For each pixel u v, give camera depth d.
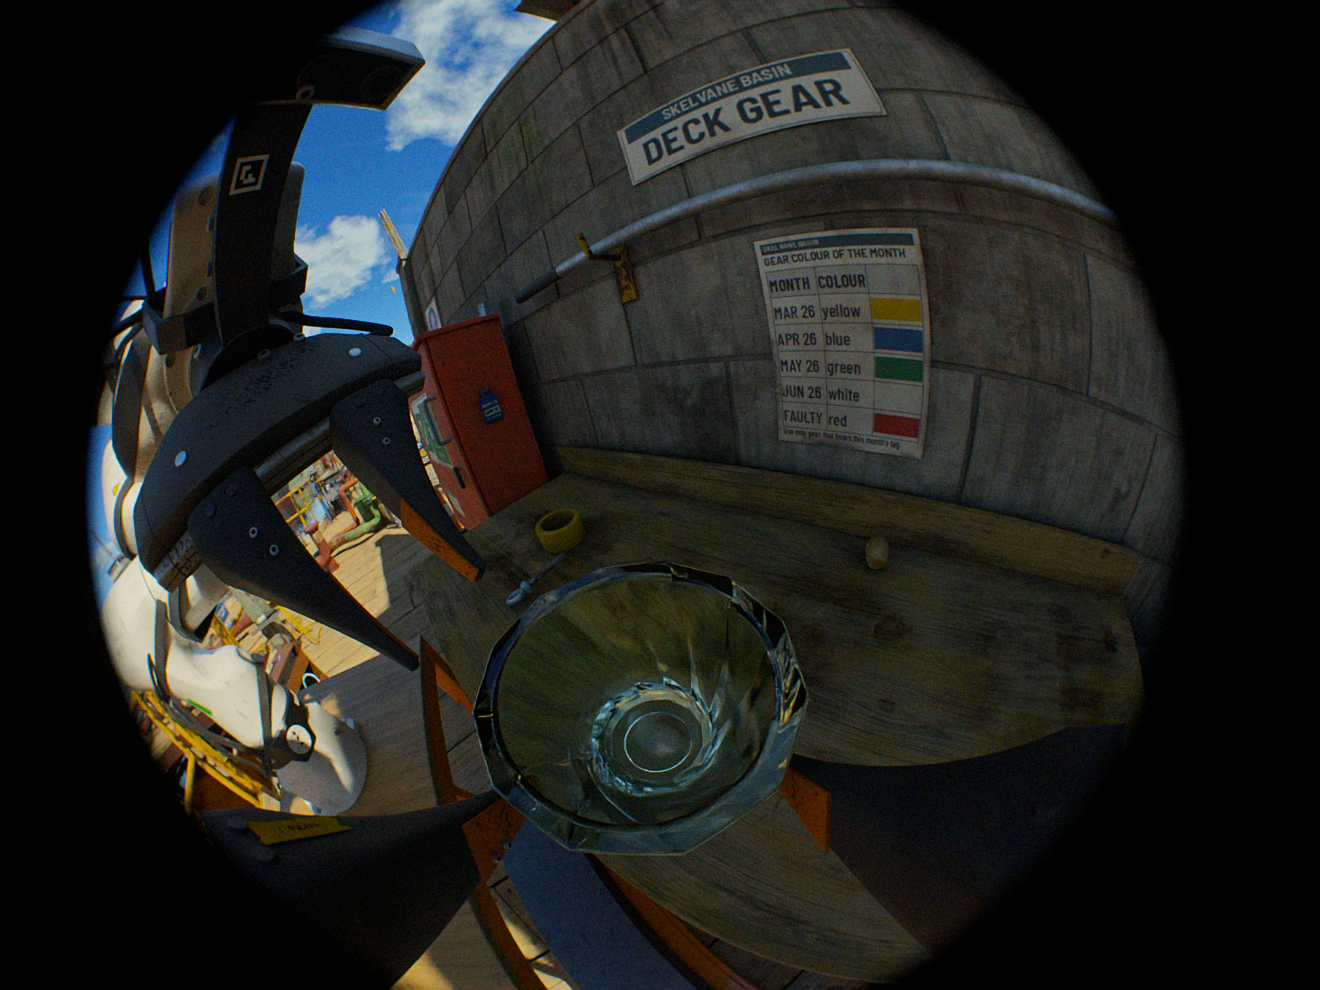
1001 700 0.132
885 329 0.325
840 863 0.096
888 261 0.266
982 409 0.263
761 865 0.124
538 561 0.618
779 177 0.252
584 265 0.625
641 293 0.579
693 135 0.303
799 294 0.388
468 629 0.471
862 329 0.351
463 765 0.849
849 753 0.194
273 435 0.053
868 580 0.378
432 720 0.305
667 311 0.566
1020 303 0.143
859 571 0.399
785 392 0.494
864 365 0.376
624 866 0.147
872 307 0.322
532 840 0.463
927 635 0.263
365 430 0.077
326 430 0.074
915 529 0.380
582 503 0.805
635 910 0.297
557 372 0.897
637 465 0.776
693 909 0.097
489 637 0.450
